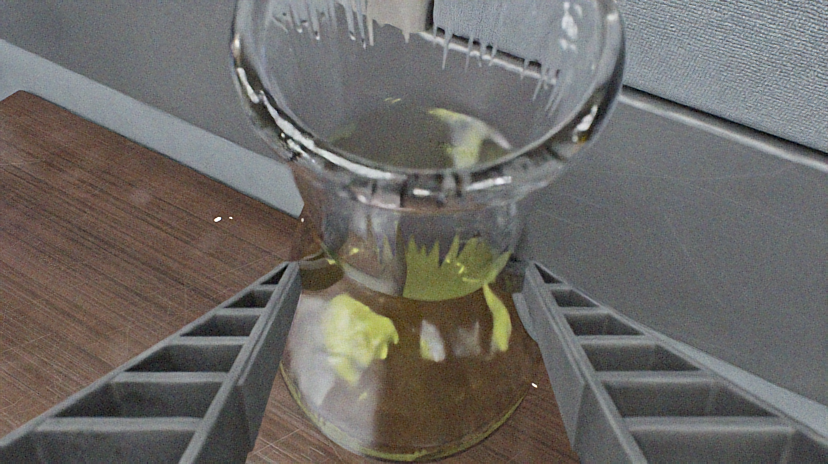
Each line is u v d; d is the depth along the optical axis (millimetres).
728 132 237
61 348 383
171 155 510
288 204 470
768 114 225
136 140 523
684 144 249
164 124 474
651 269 315
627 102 248
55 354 380
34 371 371
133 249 438
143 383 96
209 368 110
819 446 80
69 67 477
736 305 303
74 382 368
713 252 285
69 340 387
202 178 491
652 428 83
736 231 269
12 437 82
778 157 233
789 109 220
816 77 207
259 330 112
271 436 354
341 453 350
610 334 119
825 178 229
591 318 120
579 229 320
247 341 108
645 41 228
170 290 417
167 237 448
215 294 417
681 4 211
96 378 371
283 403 368
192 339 109
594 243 322
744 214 260
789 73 210
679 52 224
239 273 431
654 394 96
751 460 86
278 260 441
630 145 263
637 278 325
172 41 379
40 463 86
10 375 368
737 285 293
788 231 255
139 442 85
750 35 208
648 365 109
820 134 221
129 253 436
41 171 484
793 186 239
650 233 296
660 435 84
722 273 292
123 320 399
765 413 87
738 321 311
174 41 378
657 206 281
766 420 84
